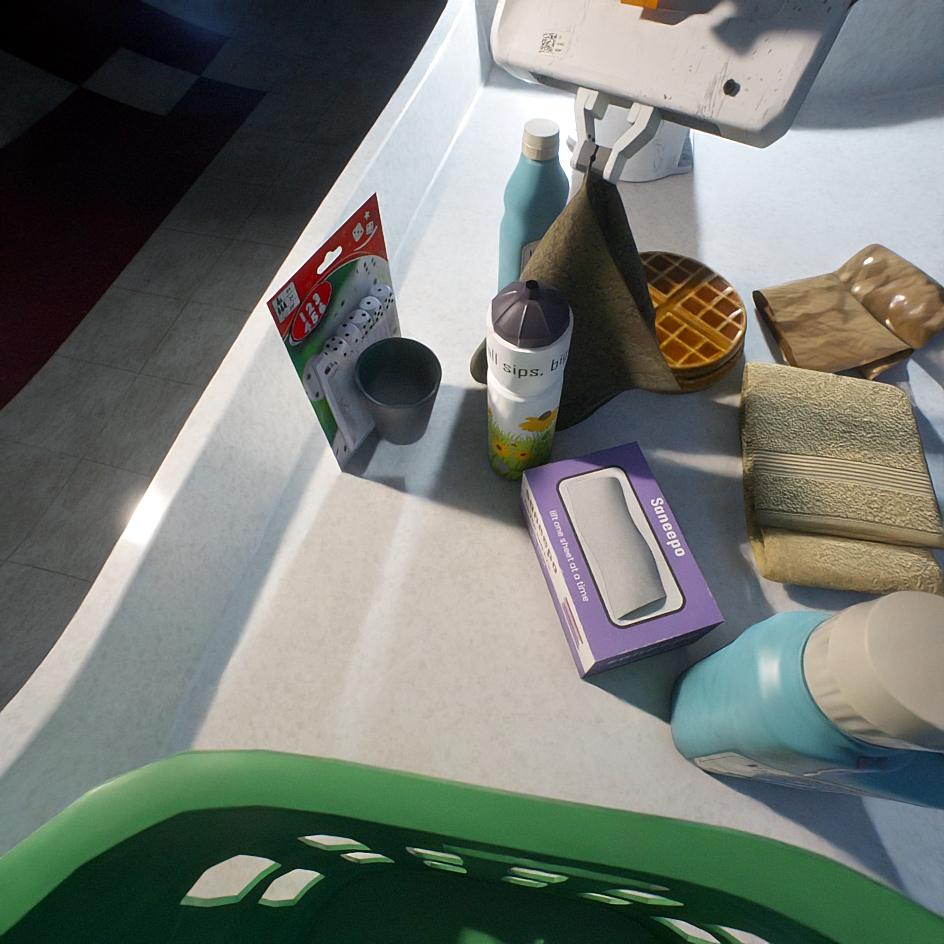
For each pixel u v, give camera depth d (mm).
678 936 343
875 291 654
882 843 417
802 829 417
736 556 521
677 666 474
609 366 501
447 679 470
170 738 446
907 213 749
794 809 423
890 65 850
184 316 1773
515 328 382
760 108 303
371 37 2621
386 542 528
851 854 413
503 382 428
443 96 810
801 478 515
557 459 570
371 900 393
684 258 652
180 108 2330
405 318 660
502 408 458
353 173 664
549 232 413
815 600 500
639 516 463
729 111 310
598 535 446
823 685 264
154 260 1901
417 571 514
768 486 511
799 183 785
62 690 389
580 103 355
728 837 188
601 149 357
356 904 392
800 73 294
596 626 420
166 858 215
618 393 558
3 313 1776
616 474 481
